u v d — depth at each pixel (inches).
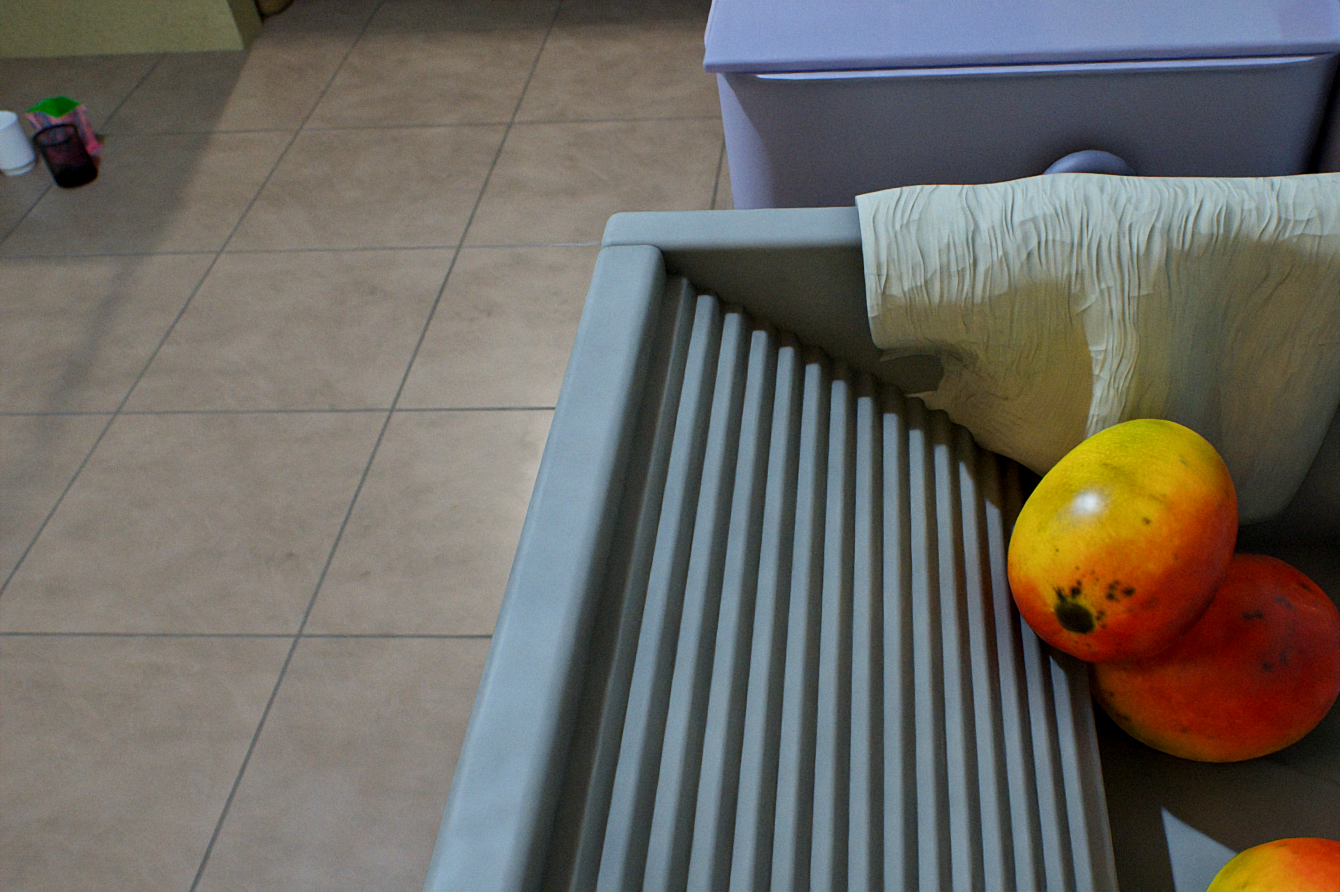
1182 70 31.62
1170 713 28.58
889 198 29.41
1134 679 28.97
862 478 29.08
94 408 80.50
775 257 29.61
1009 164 34.00
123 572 69.99
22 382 82.92
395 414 78.19
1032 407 30.99
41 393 81.95
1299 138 33.42
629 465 25.45
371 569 68.97
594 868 19.61
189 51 117.26
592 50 112.23
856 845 22.48
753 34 33.36
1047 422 30.79
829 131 33.59
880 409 31.38
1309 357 30.09
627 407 25.63
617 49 112.06
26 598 69.05
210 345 84.51
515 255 89.86
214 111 108.49
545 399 78.31
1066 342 29.70
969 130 33.35
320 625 66.34
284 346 83.91
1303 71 31.85
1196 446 27.34
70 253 93.77
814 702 24.20
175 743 61.53
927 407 32.50
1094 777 27.31
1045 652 28.96
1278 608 28.28
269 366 82.47
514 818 18.84
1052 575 26.65
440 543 70.05
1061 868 24.75
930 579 28.11
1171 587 25.95
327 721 61.90
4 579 70.19
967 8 33.66
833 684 24.50
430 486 73.37
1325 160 34.22
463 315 85.12
